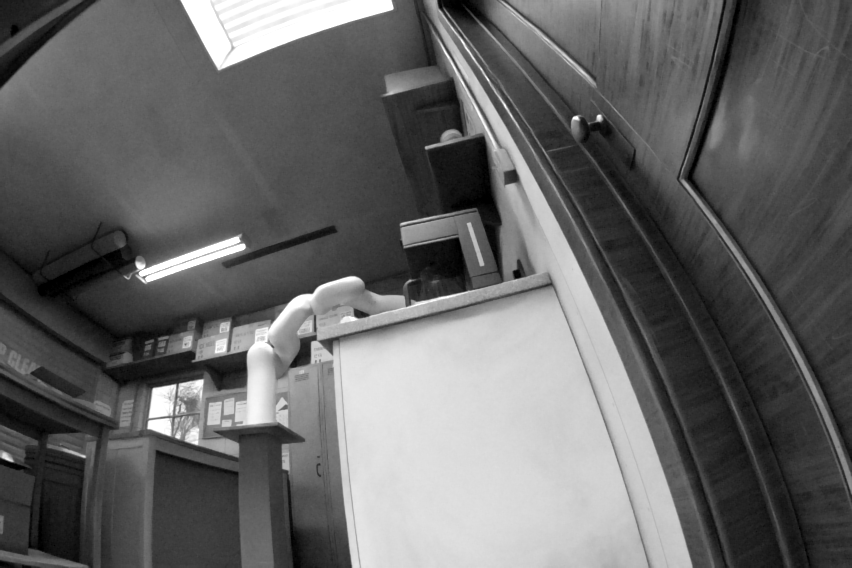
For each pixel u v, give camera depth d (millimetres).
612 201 628
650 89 469
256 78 2128
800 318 304
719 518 330
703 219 440
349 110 2466
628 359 514
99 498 1060
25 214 2301
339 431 835
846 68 174
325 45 2067
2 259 2359
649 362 469
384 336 957
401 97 1757
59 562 778
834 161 221
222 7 2062
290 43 1995
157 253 3098
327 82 2268
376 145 2738
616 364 617
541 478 702
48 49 1462
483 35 1115
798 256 295
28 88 1577
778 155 291
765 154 309
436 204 2374
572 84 727
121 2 1468
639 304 513
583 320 761
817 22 182
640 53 458
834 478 235
